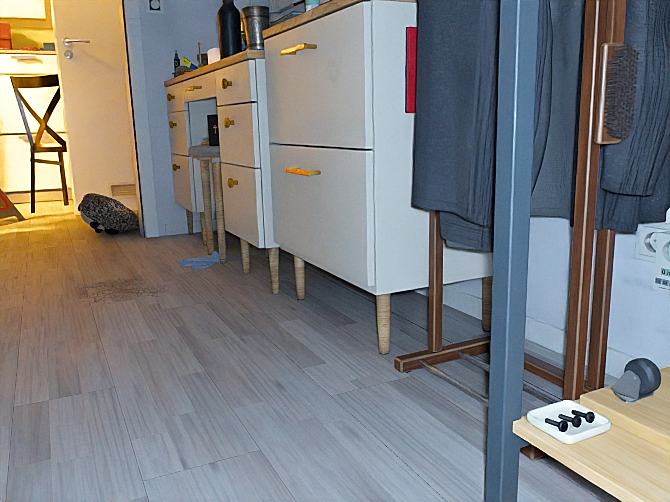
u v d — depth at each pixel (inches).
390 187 50.94
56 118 174.27
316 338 60.11
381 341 55.19
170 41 112.77
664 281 42.24
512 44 25.16
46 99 172.24
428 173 41.54
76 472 37.70
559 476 35.95
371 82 48.47
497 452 29.26
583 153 35.21
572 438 26.53
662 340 45.38
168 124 114.43
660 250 42.32
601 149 38.54
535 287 56.95
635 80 34.29
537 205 49.82
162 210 117.79
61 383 51.00
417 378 50.20
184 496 35.01
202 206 105.03
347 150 52.26
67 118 143.01
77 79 142.43
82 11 140.28
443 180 40.74
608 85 32.80
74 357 56.74
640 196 39.24
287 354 56.17
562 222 52.99
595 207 35.89
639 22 33.42
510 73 25.47
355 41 48.74
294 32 59.59
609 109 32.95
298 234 64.93
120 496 35.14
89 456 39.52
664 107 34.24
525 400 45.76
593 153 35.00
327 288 77.99
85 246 109.88
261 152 70.69
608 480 24.00
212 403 46.67
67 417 44.95
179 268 91.03
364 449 39.57
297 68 59.96
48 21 177.87
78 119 144.10
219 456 39.17
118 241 113.82
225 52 82.71
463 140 38.52
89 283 83.64
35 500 34.92
